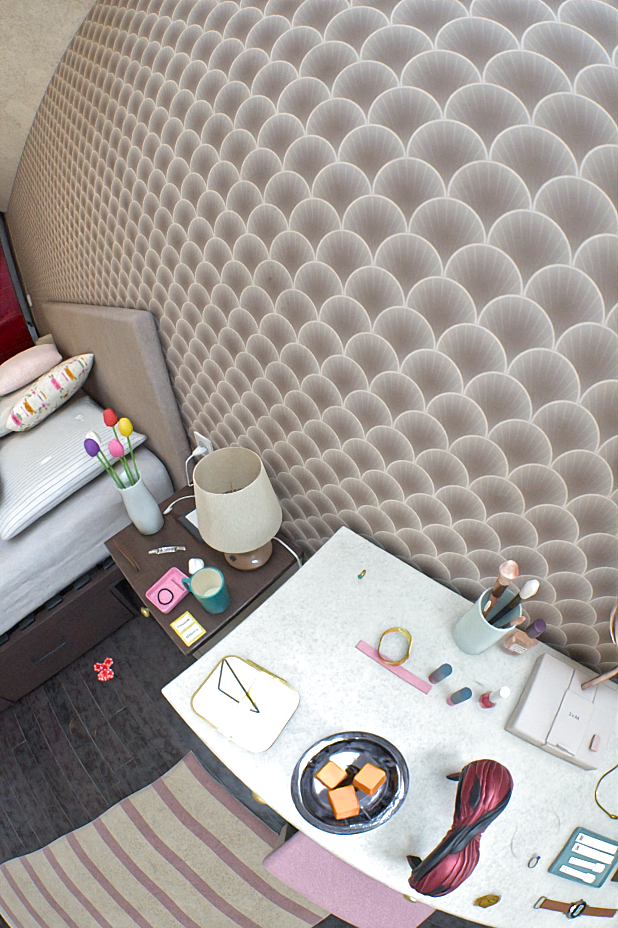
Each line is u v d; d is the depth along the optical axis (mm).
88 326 1087
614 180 105
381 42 143
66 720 877
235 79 266
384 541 605
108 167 577
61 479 952
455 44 106
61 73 429
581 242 166
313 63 201
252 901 364
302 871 297
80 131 559
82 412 1252
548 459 298
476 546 441
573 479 280
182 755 818
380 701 382
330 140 269
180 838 559
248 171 368
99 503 1011
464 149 189
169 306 723
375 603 510
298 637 480
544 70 75
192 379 829
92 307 1029
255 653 465
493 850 149
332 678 421
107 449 1061
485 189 203
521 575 394
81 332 1214
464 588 500
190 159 416
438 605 486
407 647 440
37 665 933
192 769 775
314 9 135
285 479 753
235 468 782
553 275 205
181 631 686
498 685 354
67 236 1008
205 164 405
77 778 691
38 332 3177
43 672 964
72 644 1042
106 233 761
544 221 182
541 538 345
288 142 302
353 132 247
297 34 175
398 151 233
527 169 161
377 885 242
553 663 328
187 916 290
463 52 109
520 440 318
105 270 890
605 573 276
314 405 555
